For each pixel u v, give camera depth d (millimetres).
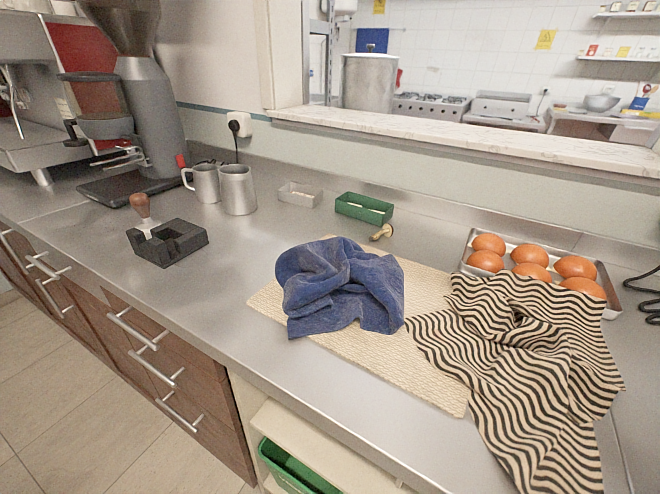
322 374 399
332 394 376
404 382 390
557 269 610
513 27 3158
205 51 945
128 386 1295
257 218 765
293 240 682
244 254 628
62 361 1384
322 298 488
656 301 544
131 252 618
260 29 804
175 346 624
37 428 1140
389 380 393
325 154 902
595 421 360
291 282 502
